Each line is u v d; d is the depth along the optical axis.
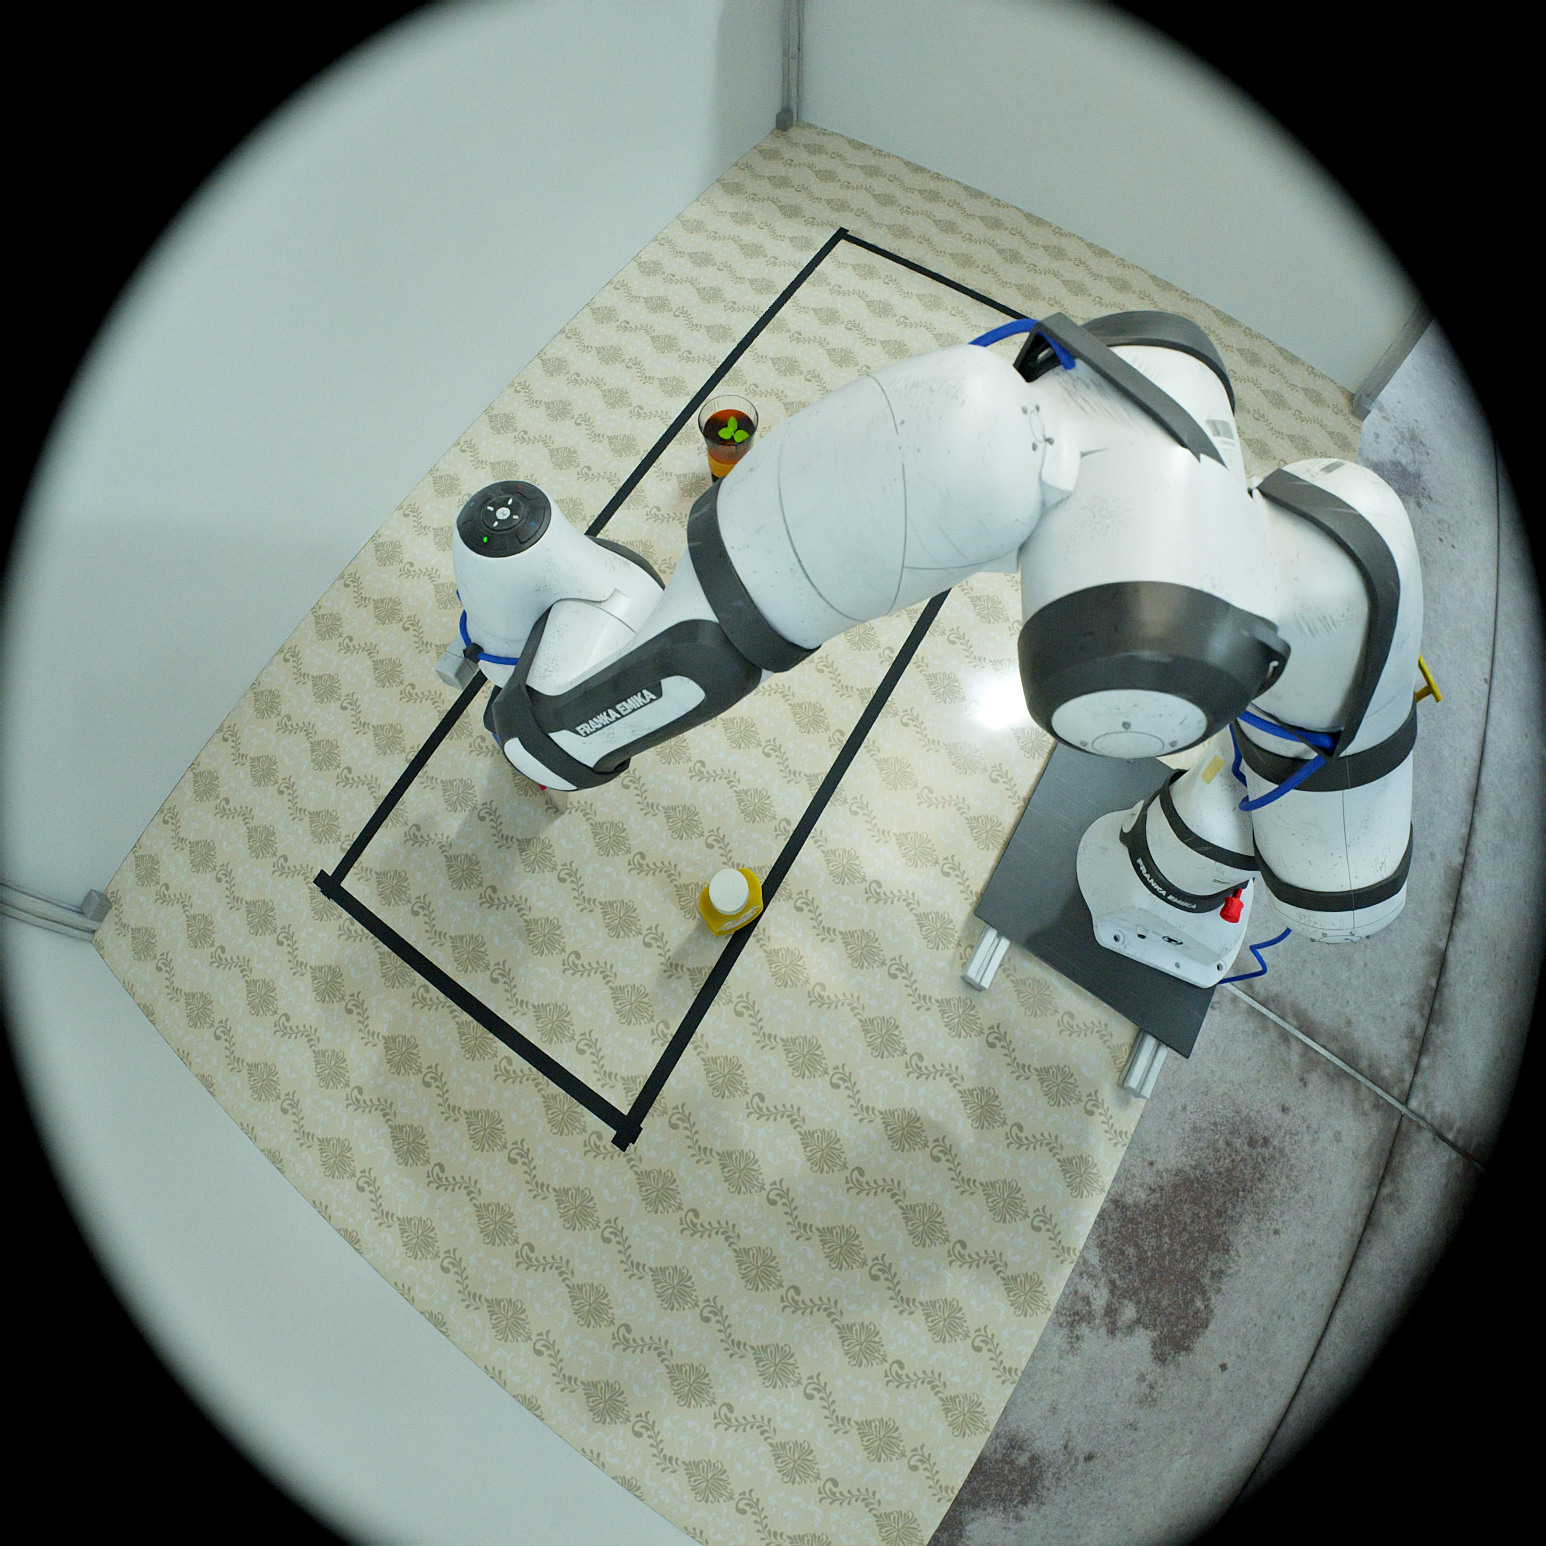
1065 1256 0.736
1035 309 1.165
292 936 0.846
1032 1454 1.315
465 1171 0.766
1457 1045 1.539
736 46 1.109
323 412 0.850
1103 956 0.800
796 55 1.214
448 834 0.885
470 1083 0.796
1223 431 0.298
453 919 0.853
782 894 0.861
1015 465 0.292
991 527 0.302
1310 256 0.999
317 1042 0.807
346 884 0.866
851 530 0.323
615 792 0.901
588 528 1.024
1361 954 1.618
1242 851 0.598
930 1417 0.689
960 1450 0.678
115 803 0.827
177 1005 0.818
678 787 0.903
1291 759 0.403
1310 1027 1.569
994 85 1.095
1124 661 0.278
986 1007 0.819
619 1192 0.761
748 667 0.393
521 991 0.827
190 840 0.884
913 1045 0.807
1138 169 1.073
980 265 1.200
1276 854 0.479
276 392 0.777
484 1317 0.720
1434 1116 1.490
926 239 1.221
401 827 0.888
